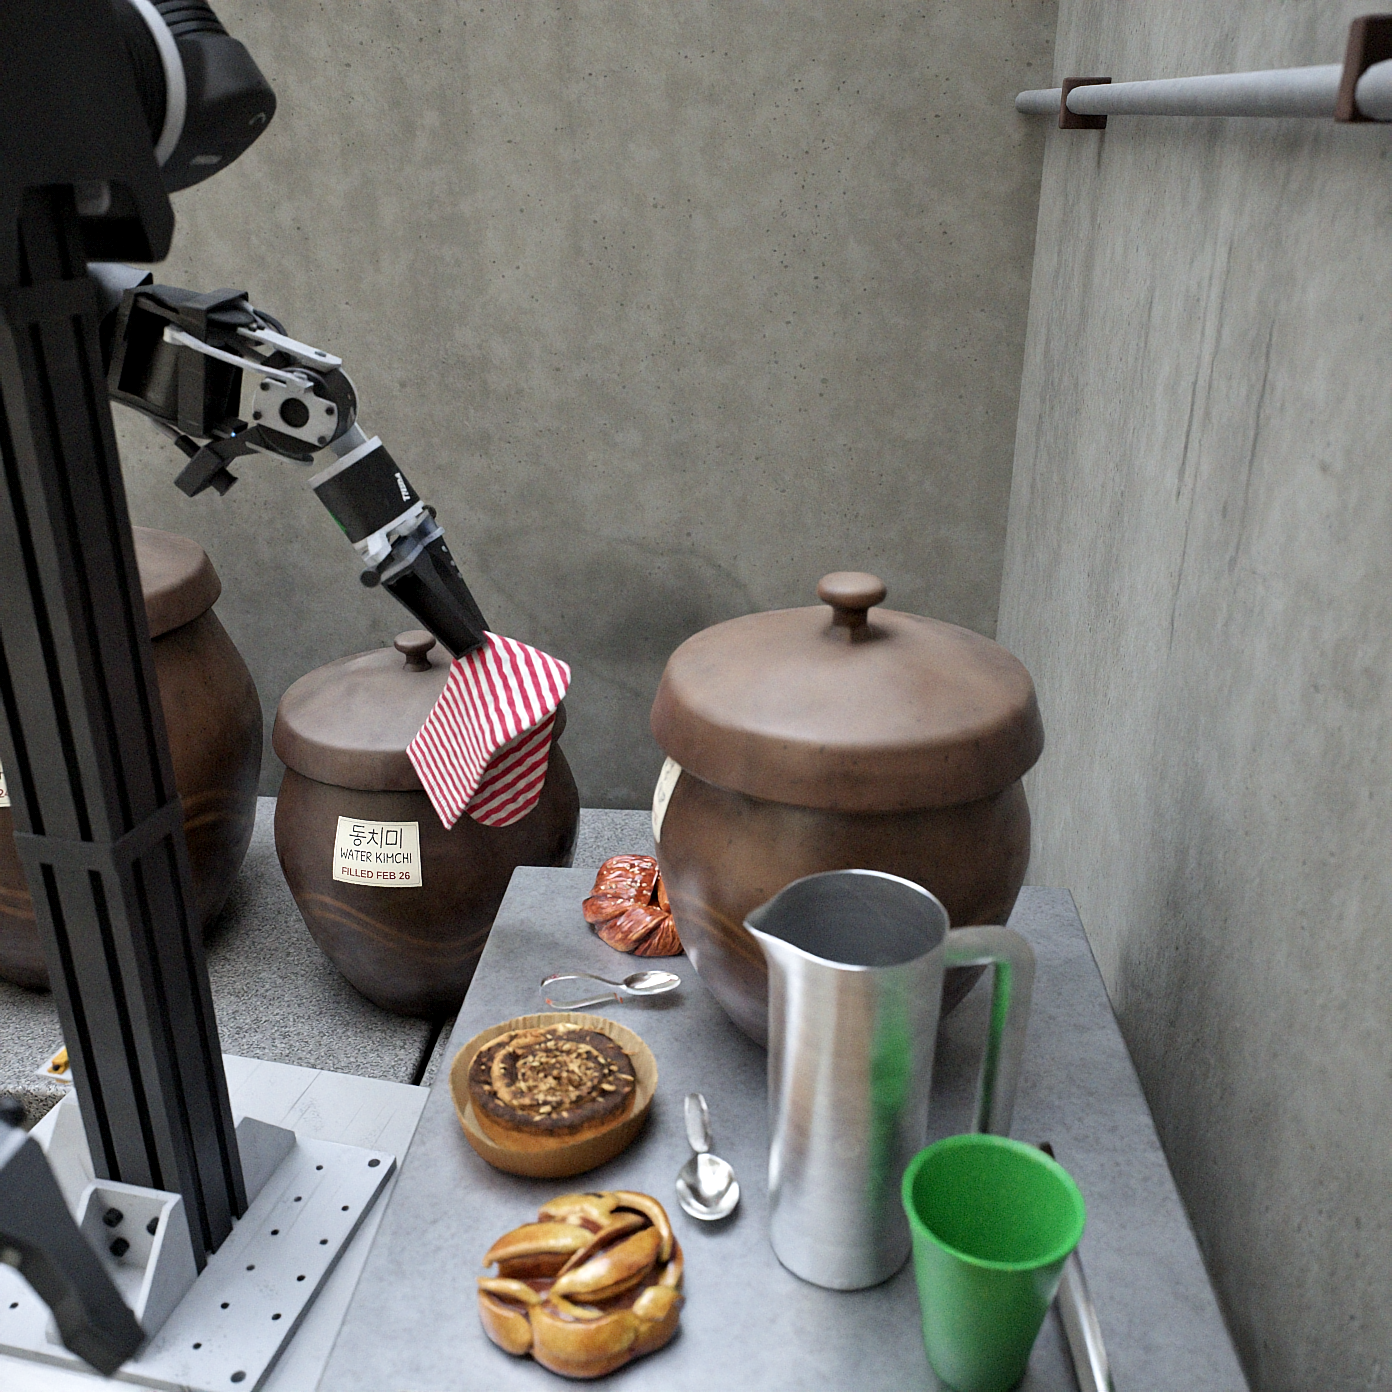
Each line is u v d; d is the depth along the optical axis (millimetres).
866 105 1534
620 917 983
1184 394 968
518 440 1721
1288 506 762
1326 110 636
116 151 617
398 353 1688
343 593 1824
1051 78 1509
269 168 1610
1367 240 668
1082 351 1309
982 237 1581
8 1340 781
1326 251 719
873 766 723
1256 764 800
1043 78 1509
